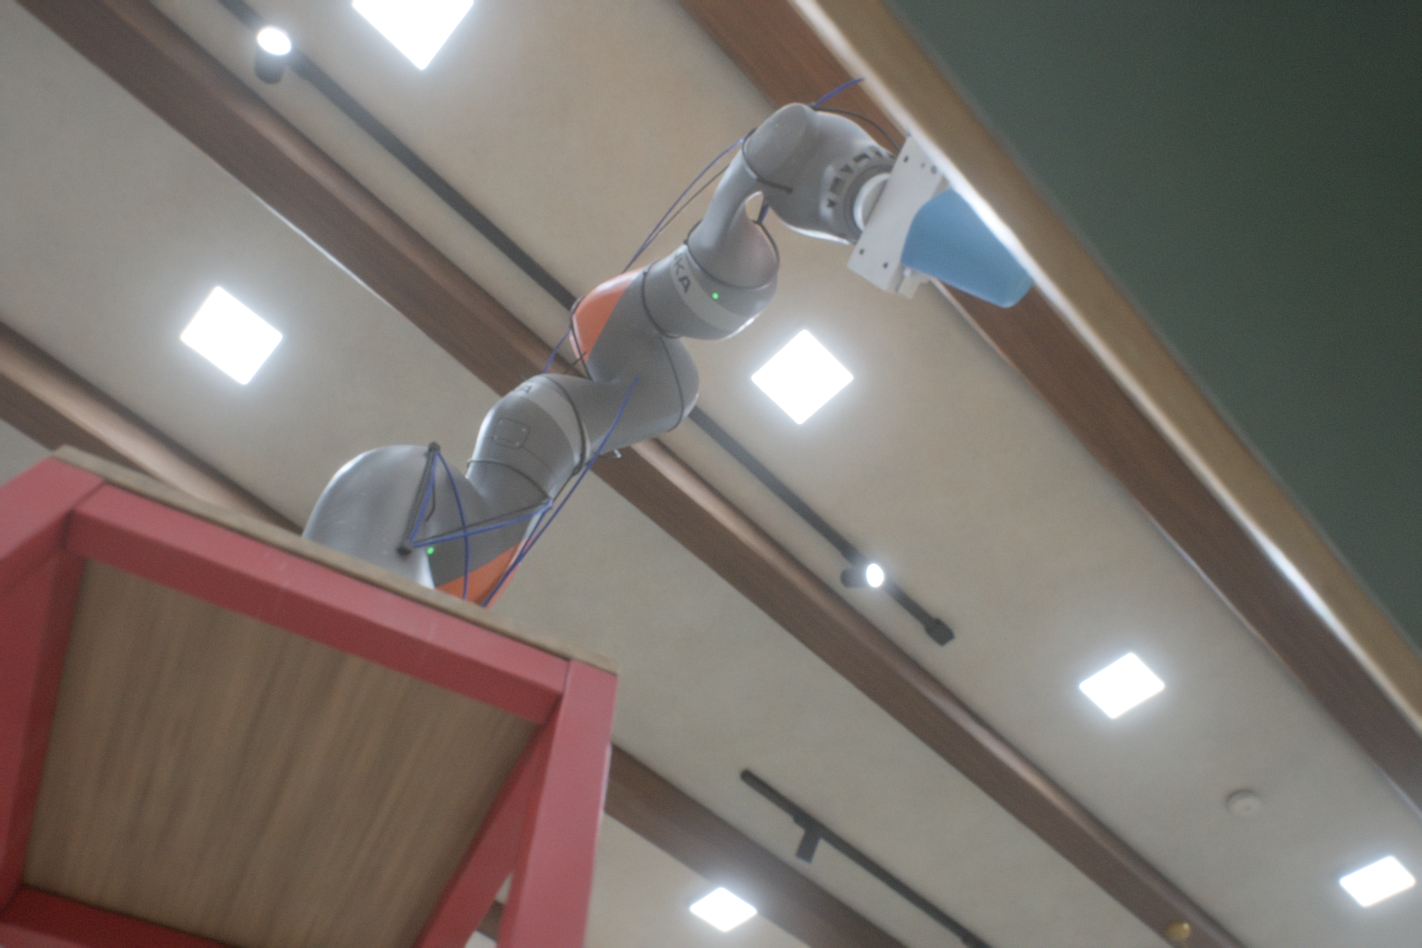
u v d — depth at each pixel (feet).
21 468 8.375
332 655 1.869
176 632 1.844
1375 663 1.627
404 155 6.827
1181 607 8.976
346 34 6.516
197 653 1.871
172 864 2.209
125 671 1.899
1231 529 7.926
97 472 1.663
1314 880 10.990
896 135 6.340
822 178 2.799
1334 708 8.944
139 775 2.055
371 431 8.133
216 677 1.904
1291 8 1.055
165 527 1.636
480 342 7.140
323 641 1.706
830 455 8.186
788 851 10.886
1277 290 1.223
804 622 8.492
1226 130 1.123
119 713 1.959
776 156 2.871
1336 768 10.045
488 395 7.938
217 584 1.643
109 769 2.046
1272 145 1.131
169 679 1.908
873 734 9.905
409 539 2.656
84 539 1.597
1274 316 1.242
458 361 7.231
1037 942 11.687
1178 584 8.838
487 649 1.770
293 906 2.284
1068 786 10.258
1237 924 11.435
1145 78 1.095
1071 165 1.147
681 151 6.889
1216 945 10.821
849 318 7.536
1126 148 1.135
